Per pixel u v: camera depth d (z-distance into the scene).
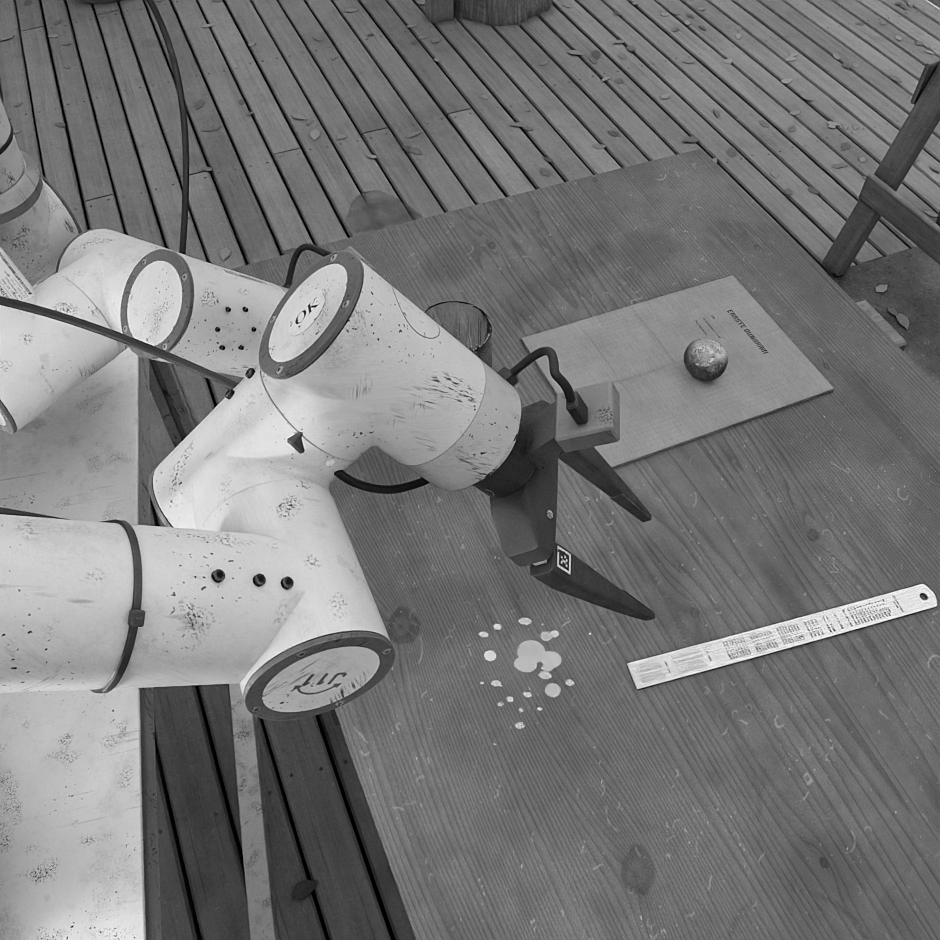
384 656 0.447
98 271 0.661
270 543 0.435
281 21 3.118
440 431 0.487
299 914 1.356
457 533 0.869
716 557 0.852
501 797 0.714
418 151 2.601
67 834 0.707
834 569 0.843
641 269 1.109
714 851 0.687
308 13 3.154
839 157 2.599
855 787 0.716
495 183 2.537
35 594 0.341
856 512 0.883
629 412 0.959
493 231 1.154
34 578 0.343
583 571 0.583
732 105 2.771
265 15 3.148
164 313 0.608
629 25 3.112
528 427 0.550
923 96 1.947
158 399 1.277
